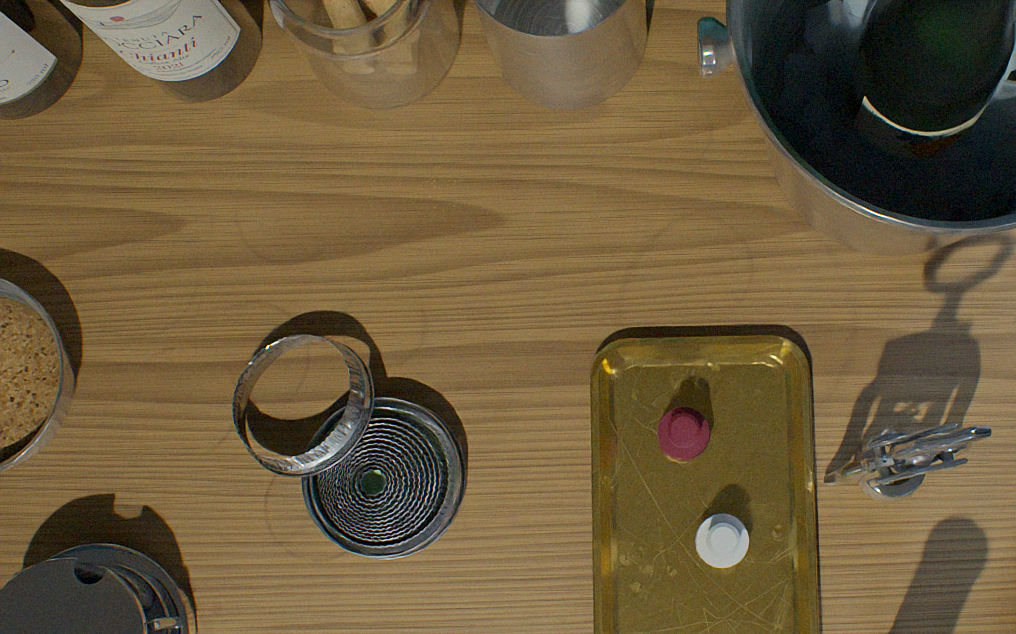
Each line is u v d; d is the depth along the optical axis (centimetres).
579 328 89.2
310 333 89.2
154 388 88.7
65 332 89.2
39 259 89.9
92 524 87.5
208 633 86.5
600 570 85.7
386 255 89.9
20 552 87.3
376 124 91.2
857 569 87.0
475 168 90.7
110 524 87.5
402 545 85.7
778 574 86.8
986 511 87.5
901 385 88.7
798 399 87.5
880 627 86.5
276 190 90.5
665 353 88.3
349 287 89.6
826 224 84.4
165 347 89.1
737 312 89.3
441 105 91.3
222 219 90.3
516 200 90.4
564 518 87.5
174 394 88.7
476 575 87.0
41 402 88.2
